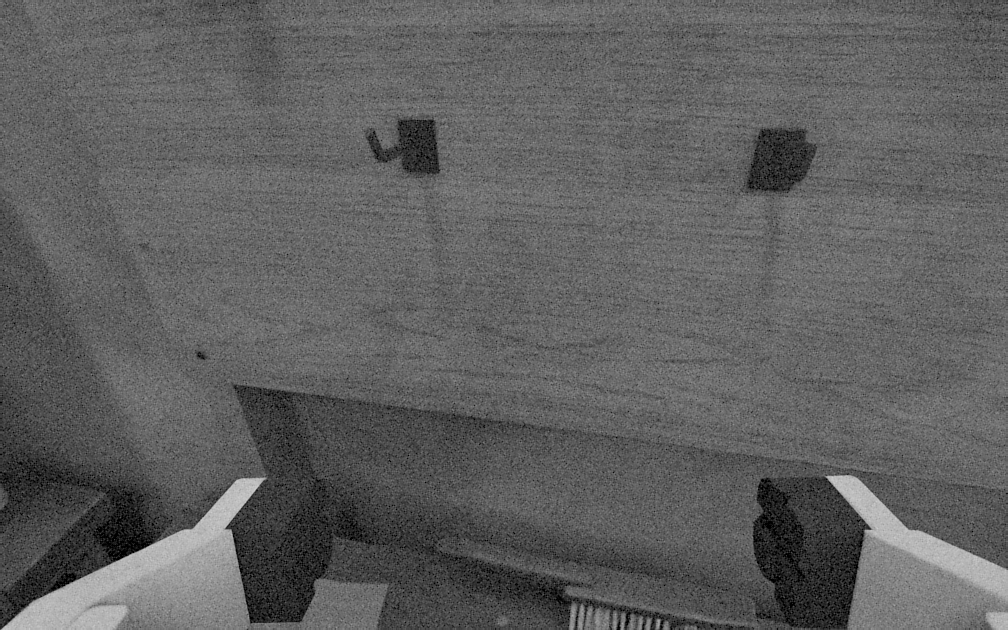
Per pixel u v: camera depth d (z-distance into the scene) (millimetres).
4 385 776
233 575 91
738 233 340
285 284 442
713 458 561
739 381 396
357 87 345
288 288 444
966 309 333
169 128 390
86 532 696
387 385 476
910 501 534
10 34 486
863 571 85
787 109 299
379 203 385
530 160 345
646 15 290
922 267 326
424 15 315
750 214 332
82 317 663
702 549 636
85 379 727
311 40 336
